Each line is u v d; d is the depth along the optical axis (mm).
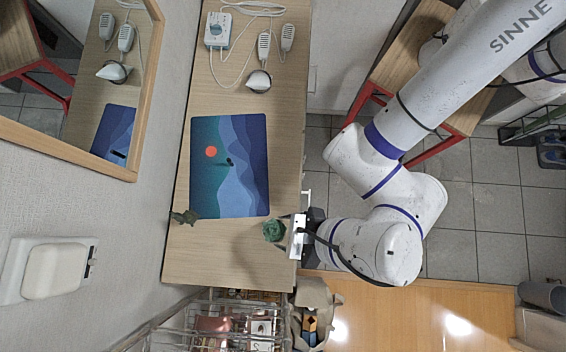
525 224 1720
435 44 912
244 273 768
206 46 890
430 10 1028
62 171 418
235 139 842
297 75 885
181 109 854
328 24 1096
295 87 877
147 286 716
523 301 1632
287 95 872
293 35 894
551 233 1707
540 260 1676
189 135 848
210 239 787
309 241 580
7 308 348
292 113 860
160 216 762
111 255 554
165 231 801
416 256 454
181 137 870
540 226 1716
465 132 934
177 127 833
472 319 1615
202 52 904
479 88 406
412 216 480
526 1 332
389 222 462
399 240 431
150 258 721
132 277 639
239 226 793
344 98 1661
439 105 424
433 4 1033
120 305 599
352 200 1757
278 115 859
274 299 1645
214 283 763
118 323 596
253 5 934
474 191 1762
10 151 338
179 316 967
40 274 343
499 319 1614
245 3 929
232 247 782
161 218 769
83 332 489
